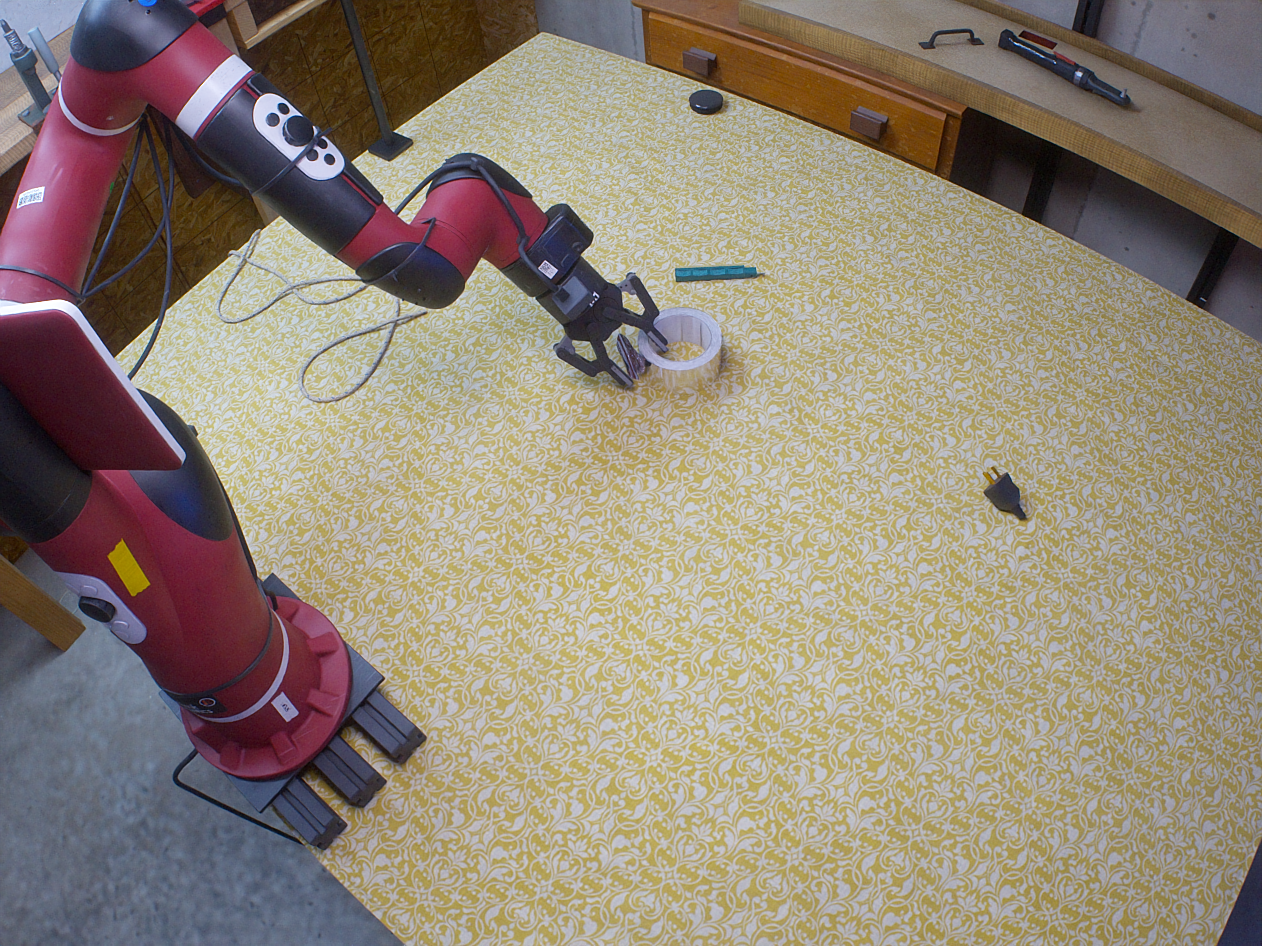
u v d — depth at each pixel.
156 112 1.742
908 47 1.370
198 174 1.936
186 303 1.287
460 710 0.898
